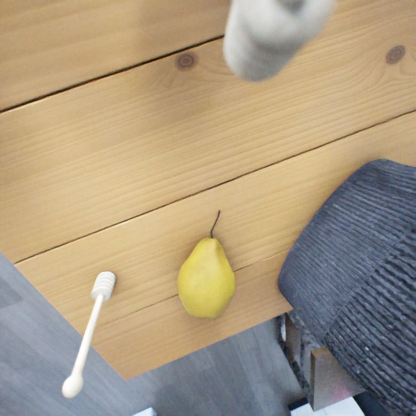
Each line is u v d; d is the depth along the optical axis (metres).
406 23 0.200
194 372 1.650
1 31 0.146
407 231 0.183
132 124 0.186
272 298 0.317
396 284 0.176
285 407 2.221
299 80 0.201
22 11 0.145
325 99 0.213
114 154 0.193
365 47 0.201
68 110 0.172
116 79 0.171
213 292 0.206
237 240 0.261
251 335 1.614
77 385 0.147
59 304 0.244
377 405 2.263
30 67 0.157
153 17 0.160
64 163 0.187
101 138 0.185
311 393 1.263
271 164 0.233
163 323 0.291
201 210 0.234
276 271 0.296
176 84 0.181
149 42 0.166
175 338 0.308
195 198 0.227
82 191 0.200
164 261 0.251
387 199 0.207
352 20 0.189
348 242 0.218
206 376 1.704
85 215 0.209
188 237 0.244
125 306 0.265
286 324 1.377
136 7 0.156
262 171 0.230
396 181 0.213
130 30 0.160
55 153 0.183
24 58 0.154
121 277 0.247
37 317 1.154
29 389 1.355
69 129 0.178
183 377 1.646
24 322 1.150
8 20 0.145
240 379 1.827
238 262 0.275
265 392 2.007
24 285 1.064
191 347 0.323
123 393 1.570
